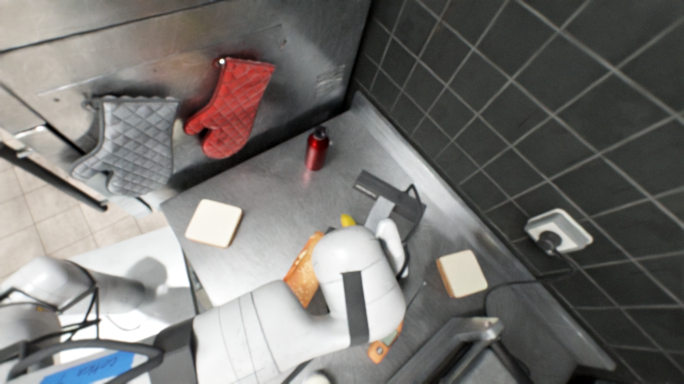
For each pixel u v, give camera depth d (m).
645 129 0.402
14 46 0.331
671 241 0.442
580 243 0.533
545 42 0.445
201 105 0.579
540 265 0.667
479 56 0.539
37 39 0.338
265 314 0.200
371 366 0.619
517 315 0.728
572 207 0.539
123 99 0.439
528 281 0.650
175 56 0.458
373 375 0.612
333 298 0.230
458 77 0.596
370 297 0.220
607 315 0.592
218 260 0.666
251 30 0.511
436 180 0.779
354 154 0.873
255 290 0.223
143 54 0.428
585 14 0.393
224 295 0.634
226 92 0.547
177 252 0.796
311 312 0.648
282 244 0.708
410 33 0.637
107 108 0.428
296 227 0.735
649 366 0.574
